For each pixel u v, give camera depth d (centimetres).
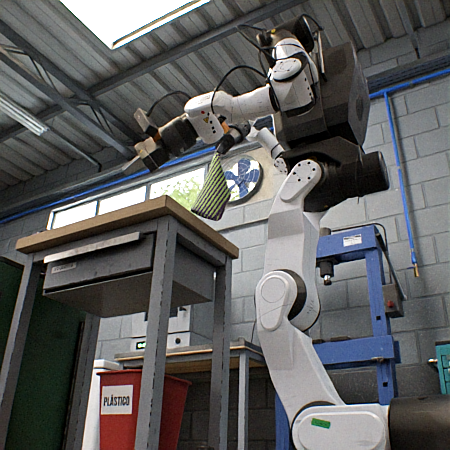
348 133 140.0
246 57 411.1
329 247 293.9
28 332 160.8
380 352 249.8
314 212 143.9
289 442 258.3
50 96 406.2
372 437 94.2
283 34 134.1
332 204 136.8
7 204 601.0
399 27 375.7
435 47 362.1
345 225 338.4
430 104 343.3
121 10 384.1
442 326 275.7
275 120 147.1
